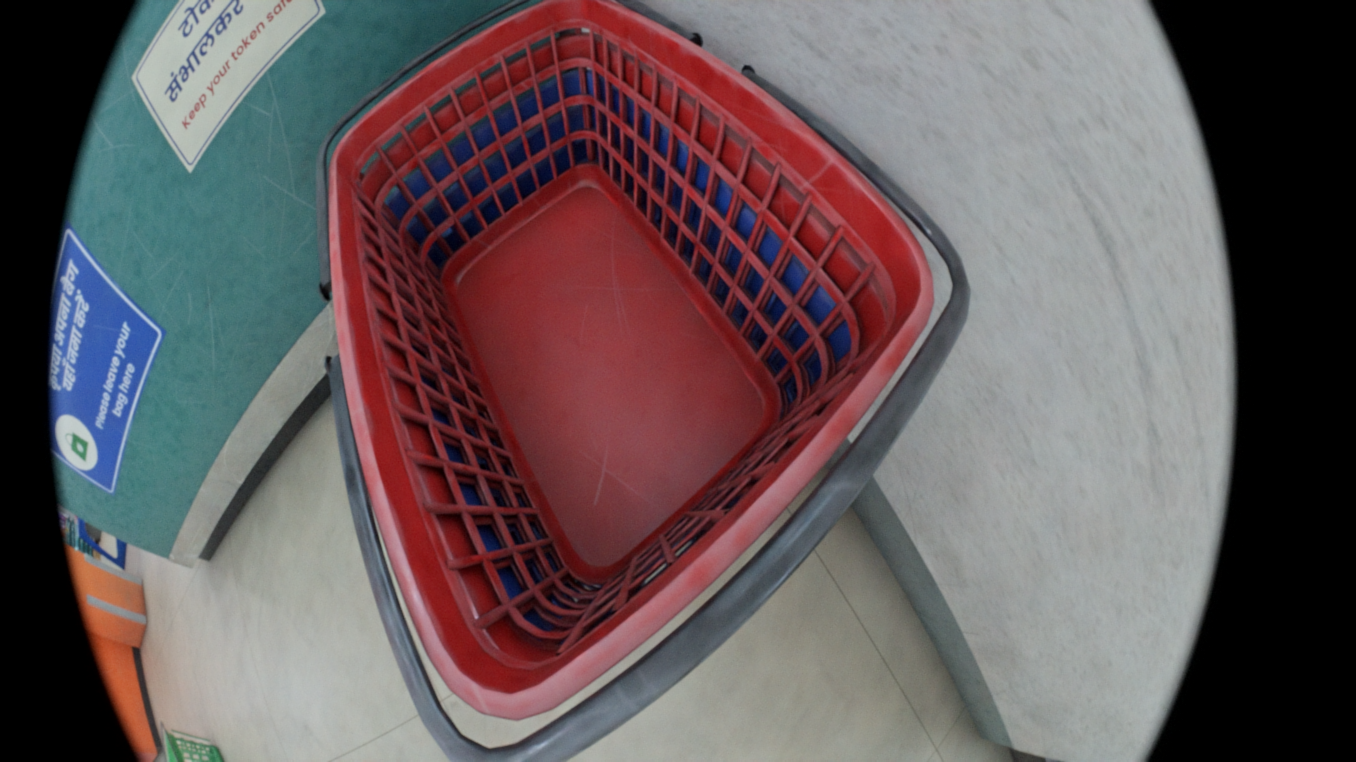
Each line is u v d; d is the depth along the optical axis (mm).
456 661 124
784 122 216
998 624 266
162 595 401
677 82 280
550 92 397
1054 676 168
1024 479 202
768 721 419
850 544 496
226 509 496
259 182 287
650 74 310
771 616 473
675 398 388
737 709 431
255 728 346
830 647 448
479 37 294
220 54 137
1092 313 107
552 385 400
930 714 376
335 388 164
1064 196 103
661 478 362
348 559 516
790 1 211
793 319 309
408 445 202
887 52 173
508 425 386
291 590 488
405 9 305
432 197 375
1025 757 240
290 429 580
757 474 197
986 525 262
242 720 342
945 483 307
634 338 413
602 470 368
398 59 347
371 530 135
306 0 196
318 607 481
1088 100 60
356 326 190
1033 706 201
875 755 371
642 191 439
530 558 274
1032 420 182
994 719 288
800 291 279
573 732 103
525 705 116
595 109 409
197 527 402
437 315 355
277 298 407
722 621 114
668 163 347
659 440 375
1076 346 127
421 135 326
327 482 566
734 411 380
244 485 525
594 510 355
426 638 124
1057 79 74
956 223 194
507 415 391
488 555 206
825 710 414
